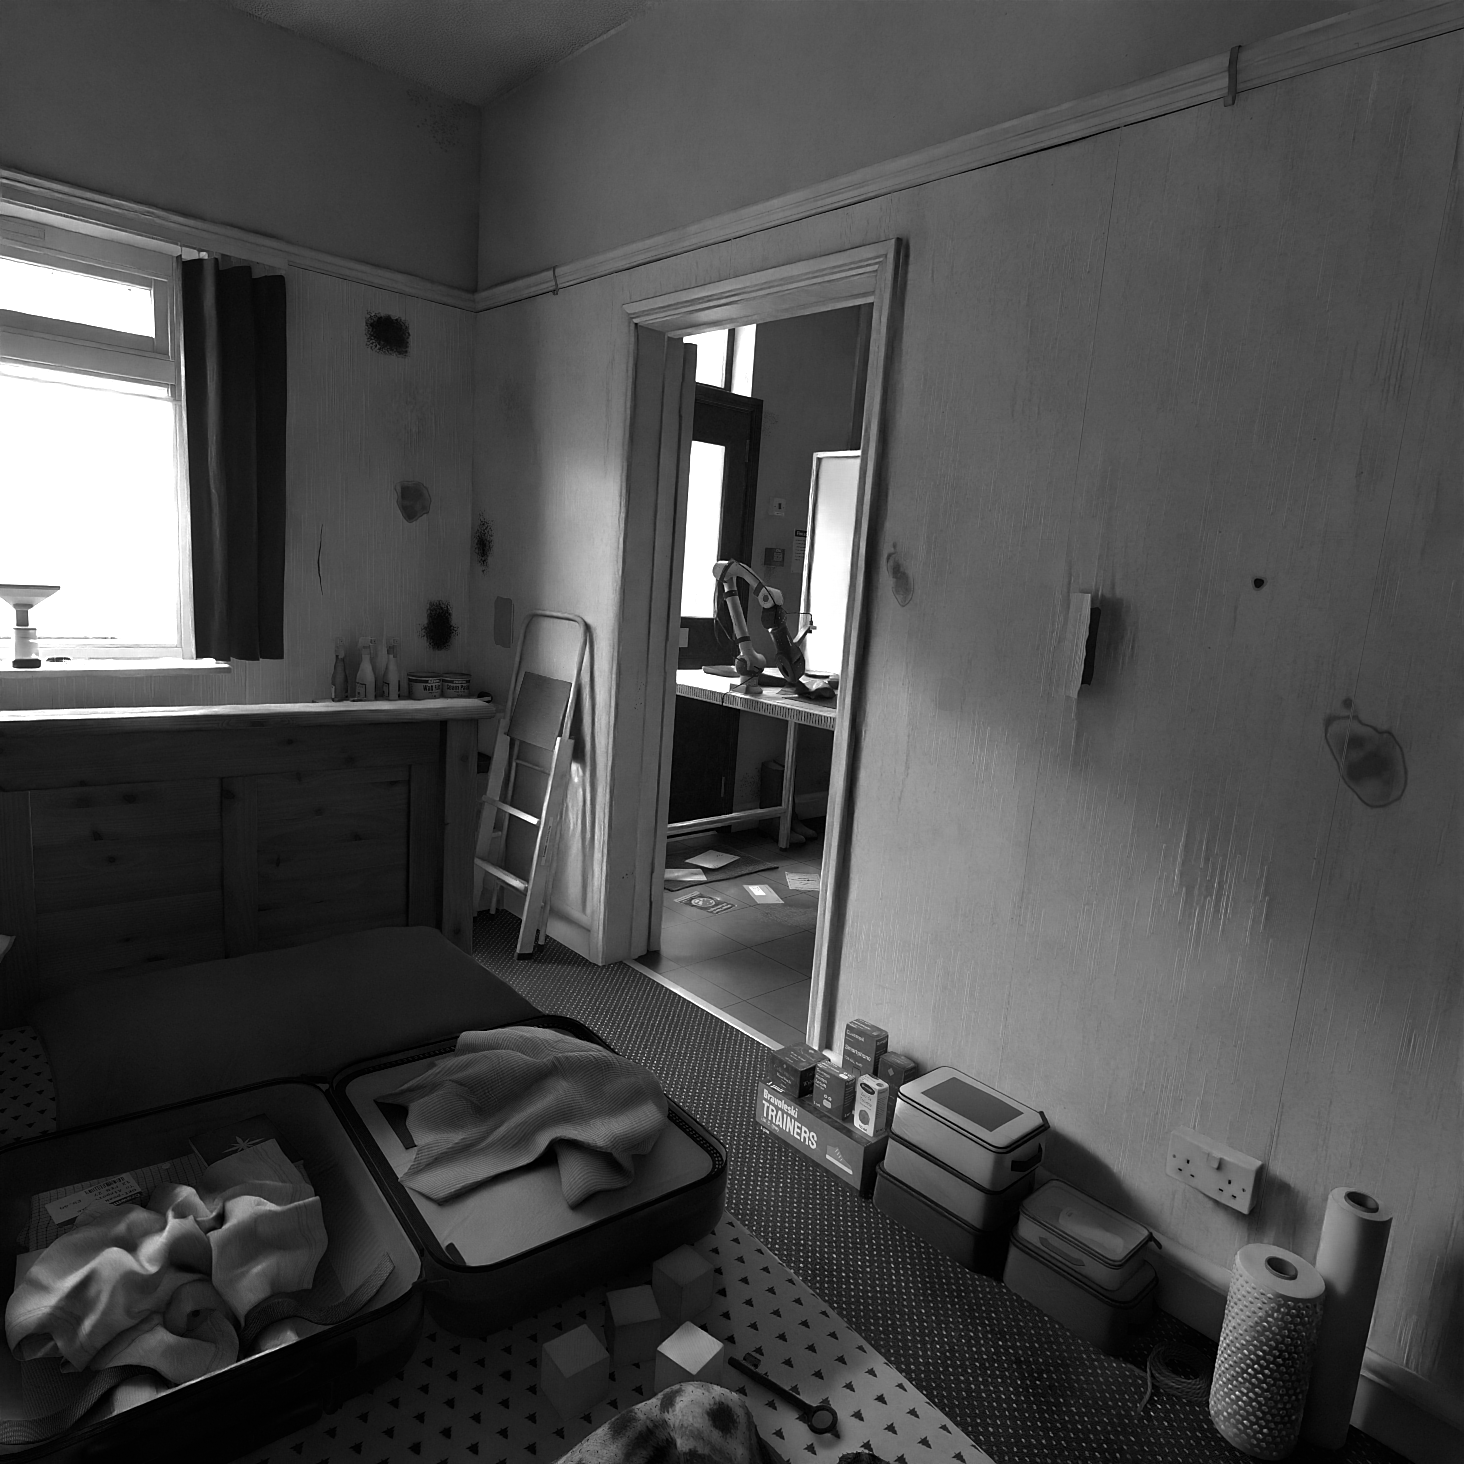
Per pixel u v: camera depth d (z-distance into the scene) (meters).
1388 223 1.469
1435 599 1.454
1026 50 1.883
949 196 2.030
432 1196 1.107
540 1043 1.346
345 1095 1.303
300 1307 1.014
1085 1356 1.692
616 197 2.865
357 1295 1.053
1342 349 1.523
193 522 2.977
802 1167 2.169
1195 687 1.721
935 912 2.169
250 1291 0.990
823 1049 2.445
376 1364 0.931
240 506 2.992
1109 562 1.823
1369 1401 1.570
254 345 3.029
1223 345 1.652
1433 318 1.435
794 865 4.384
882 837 2.269
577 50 2.956
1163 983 1.796
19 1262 1.005
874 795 2.279
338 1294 1.072
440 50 3.029
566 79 3.015
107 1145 1.185
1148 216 1.731
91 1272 0.981
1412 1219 1.525
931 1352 1.676
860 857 2.322
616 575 2.955
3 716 1.538
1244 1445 1.514
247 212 2.969
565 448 3.144
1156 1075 1.817
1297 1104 1.639
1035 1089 2.009
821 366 4.738
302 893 1.906
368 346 3.279
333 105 3.078
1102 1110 1.902
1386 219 1.470
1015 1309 1.790
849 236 2.232
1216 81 1.622
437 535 3.560
